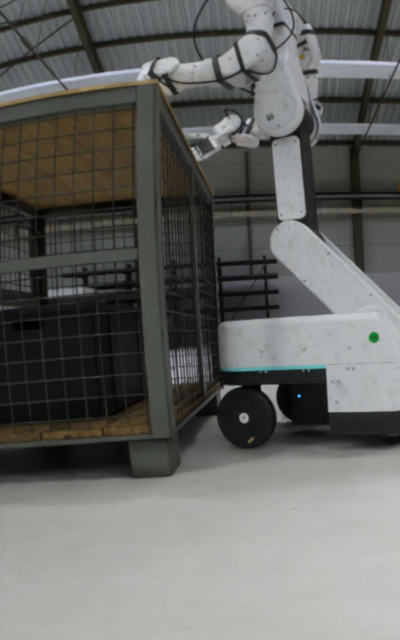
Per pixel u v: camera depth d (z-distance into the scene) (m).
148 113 1.224
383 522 0.982
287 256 1.704
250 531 0.960
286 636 0.612
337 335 1.539
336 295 1.689
